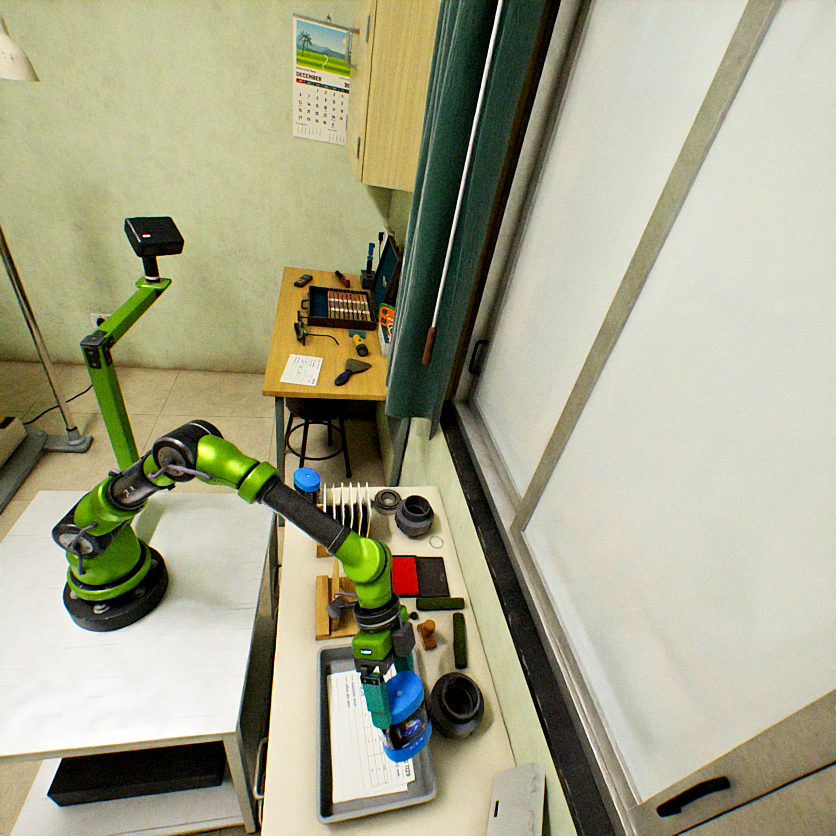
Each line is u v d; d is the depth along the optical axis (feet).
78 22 5.779
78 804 3.497
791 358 1.383
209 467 2.000
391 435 6.508
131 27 5.904
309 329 6.316
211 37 6.120
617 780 2.041
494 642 3.085
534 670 2.520
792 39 1.409
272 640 4.762
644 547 1.960
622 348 2.137
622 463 2.113
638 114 2.225
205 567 3.203
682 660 1.746
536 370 3.155
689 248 1.772
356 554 2.031
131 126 6.529
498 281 3.714
